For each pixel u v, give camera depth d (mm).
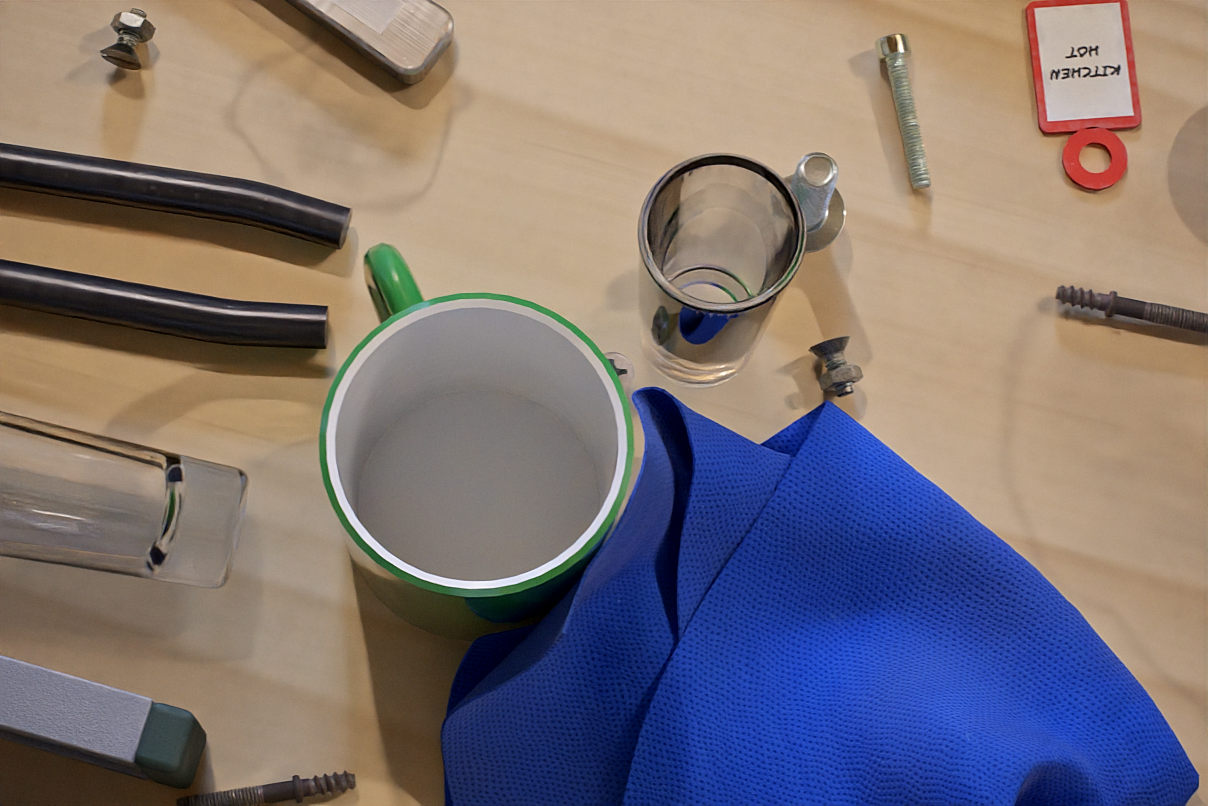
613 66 944
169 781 874
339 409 824
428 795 894
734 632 895
